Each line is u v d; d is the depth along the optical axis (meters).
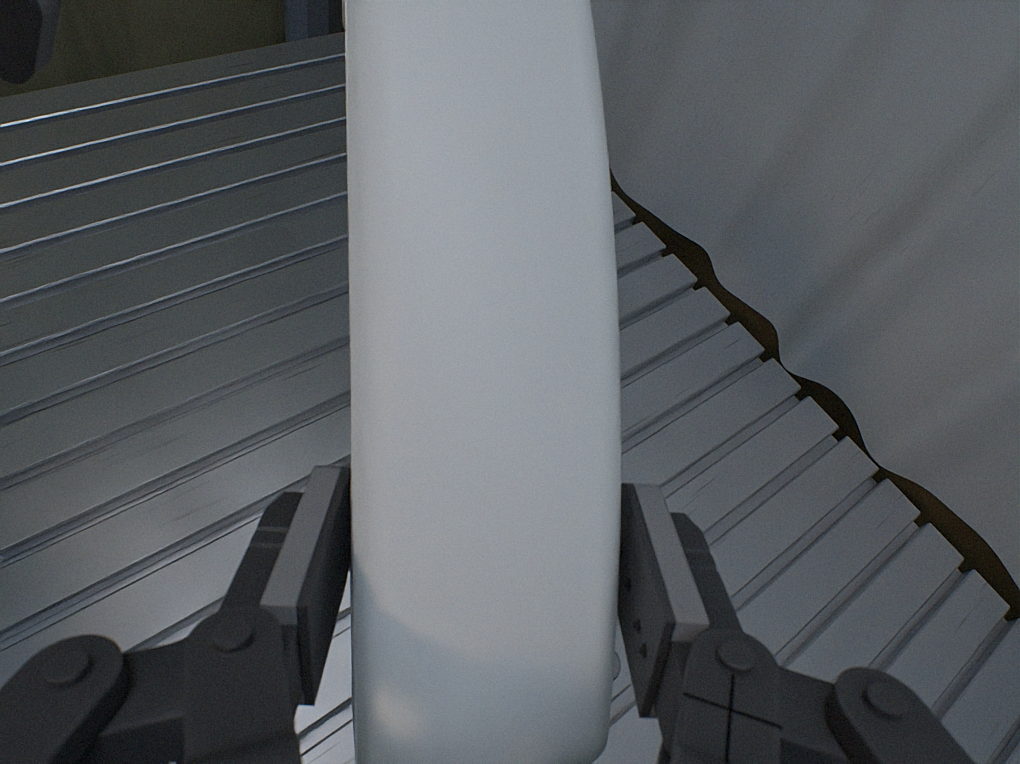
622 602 0.126
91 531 0.390
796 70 0.490
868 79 0.442
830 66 0.474
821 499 0.510
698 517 0.479
